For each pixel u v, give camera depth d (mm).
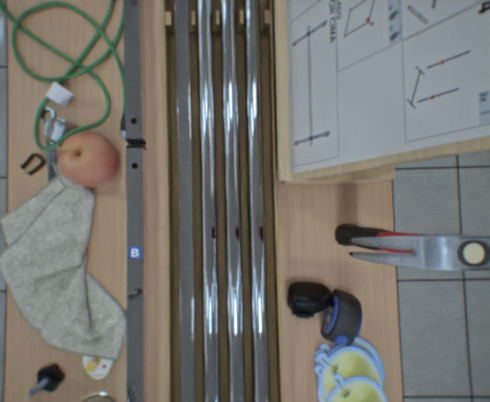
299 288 555
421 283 1366
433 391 1347
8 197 593
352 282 590
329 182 571
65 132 557
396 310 588
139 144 599
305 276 590
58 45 606
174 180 592
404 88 377
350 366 568
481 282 1368
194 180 592
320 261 591
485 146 313
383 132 398
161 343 583
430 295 1364
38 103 601
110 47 593
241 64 602
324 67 476
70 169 521
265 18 576
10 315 584
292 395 581
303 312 551
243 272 586
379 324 587
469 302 1364
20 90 602
